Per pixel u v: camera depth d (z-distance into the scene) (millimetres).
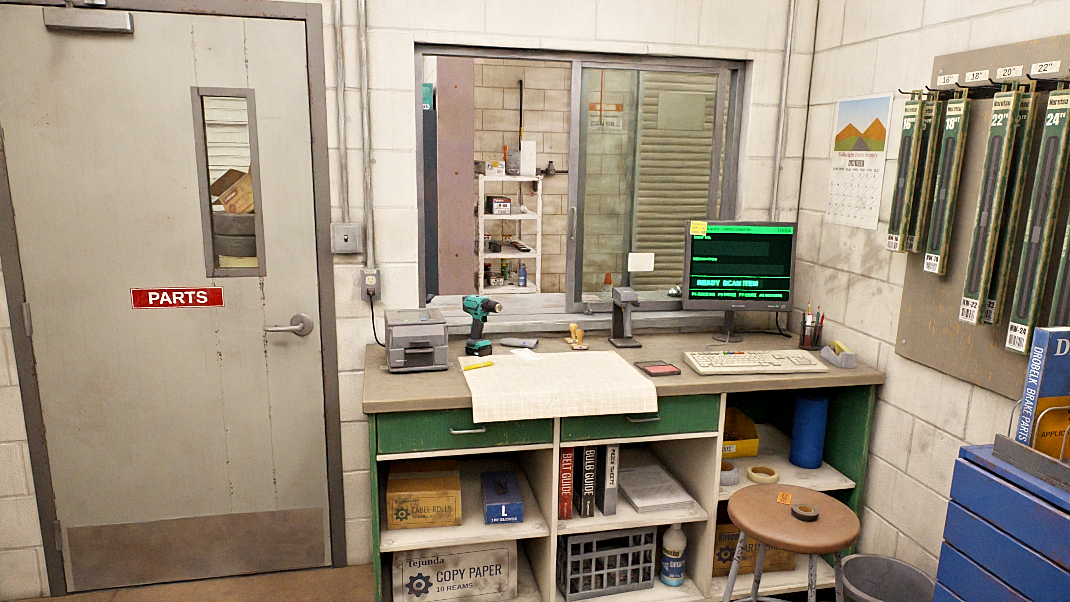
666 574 2534
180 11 2278
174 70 2314
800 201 2894
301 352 2602
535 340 2649
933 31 2178
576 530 2316
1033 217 1774
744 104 2817
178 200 2401
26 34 2205
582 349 2619
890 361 2405
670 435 2297
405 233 2588
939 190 2070
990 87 1954
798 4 2724
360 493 2769
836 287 2680
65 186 2319
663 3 2609
